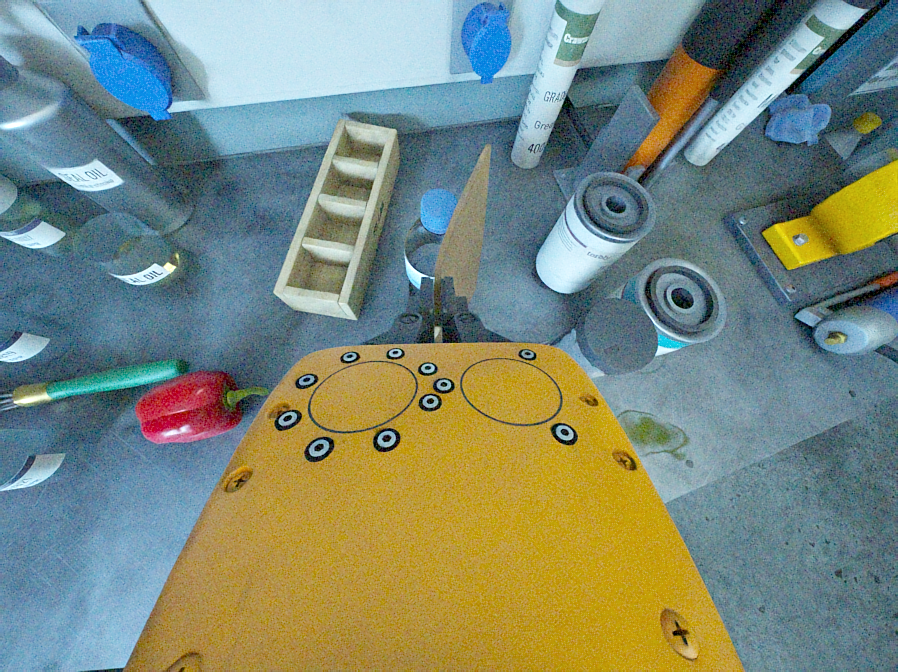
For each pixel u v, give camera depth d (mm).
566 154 529
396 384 78
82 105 294
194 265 394
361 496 52
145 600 284
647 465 372
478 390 76
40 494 302
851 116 838
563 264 373
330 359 90
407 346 97
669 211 511
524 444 62
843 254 468
